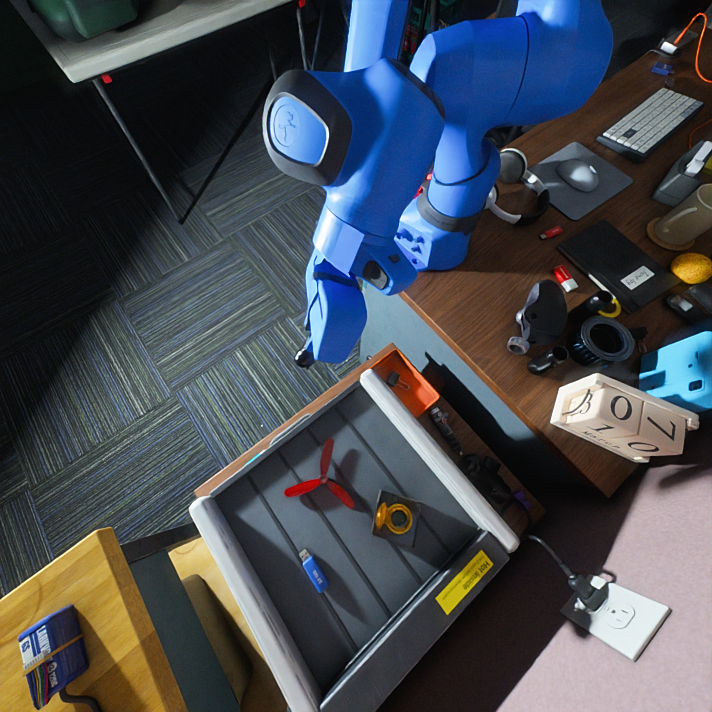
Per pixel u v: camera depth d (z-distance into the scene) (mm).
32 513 1189
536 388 605
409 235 683
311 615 435
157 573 494
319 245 355
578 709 327
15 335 1468
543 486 768
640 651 329
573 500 630
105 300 1538
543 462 650
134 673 359
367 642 421
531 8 376
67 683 333
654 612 347
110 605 383
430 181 624
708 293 614
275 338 1457
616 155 845
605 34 377
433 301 678
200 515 454
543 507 635
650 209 773
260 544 468
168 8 1136
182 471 1241
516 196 793
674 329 650
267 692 674
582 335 593
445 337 656
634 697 303
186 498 1204
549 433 572
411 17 2298
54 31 1009
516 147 861
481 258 721
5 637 373
